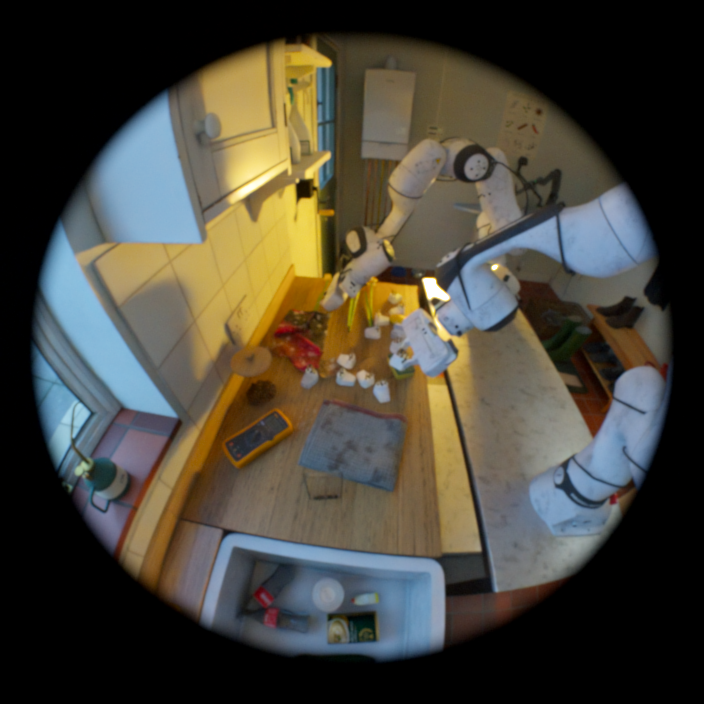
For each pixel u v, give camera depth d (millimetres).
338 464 689
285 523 594
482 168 694
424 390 880
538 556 520
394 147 2246
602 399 1981
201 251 609
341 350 996
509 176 775
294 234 1333
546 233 367
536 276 3210
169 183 303
